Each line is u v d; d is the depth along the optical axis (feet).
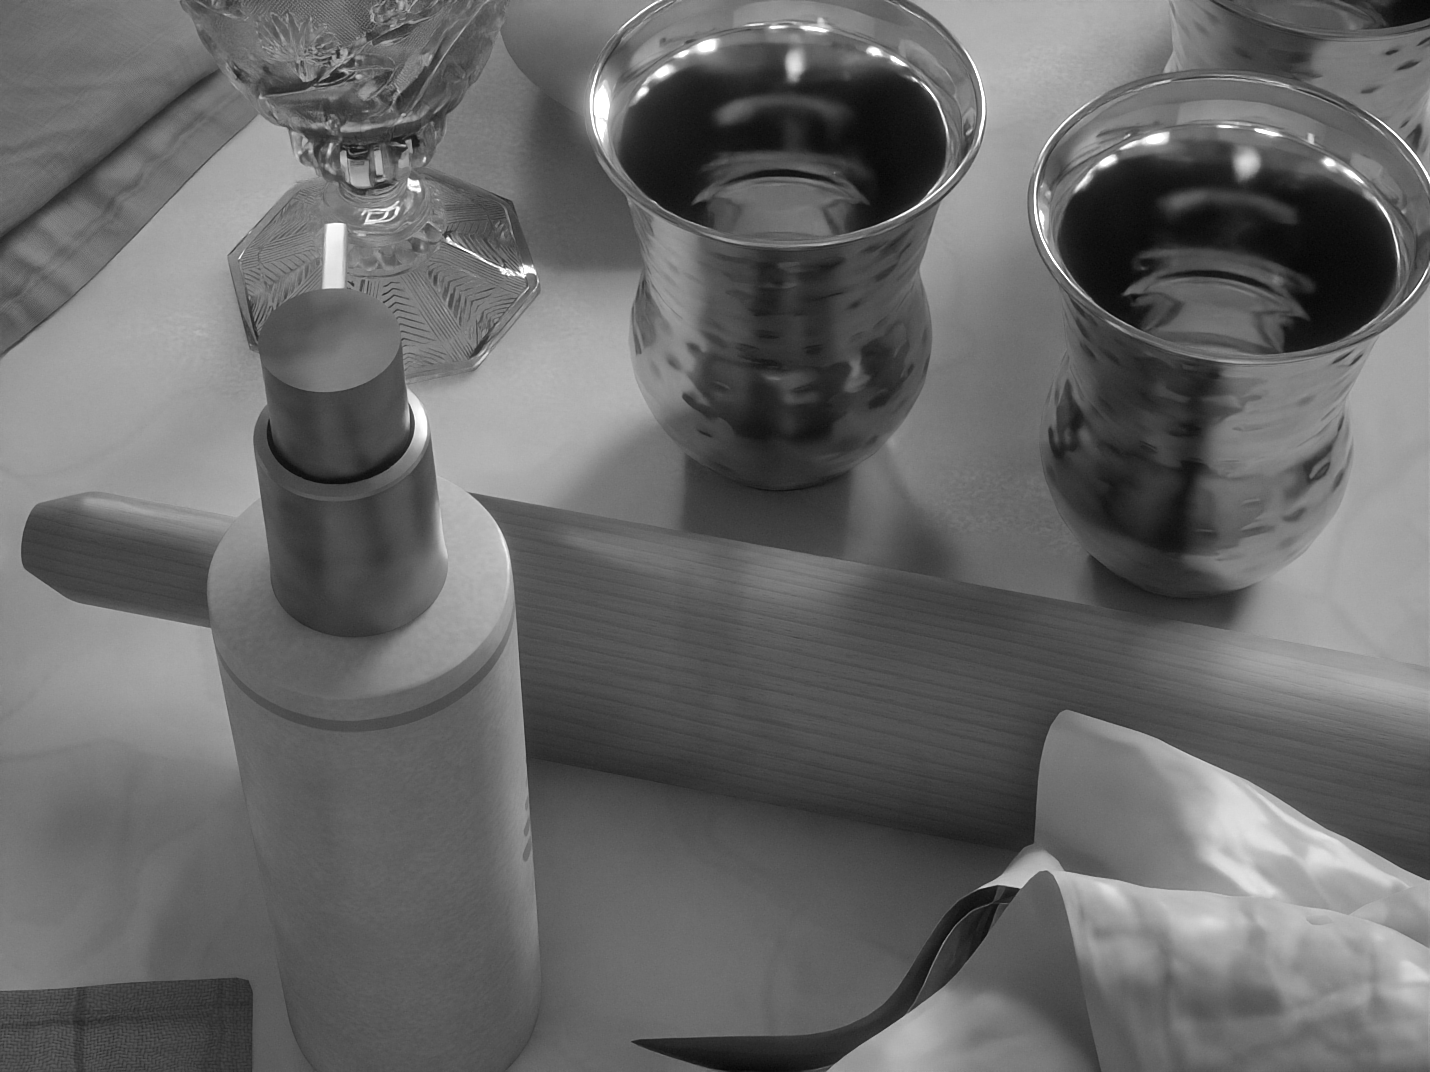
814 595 2.330
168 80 2.859
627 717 2.333
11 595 2.563
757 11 2.493
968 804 2.307
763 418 2.495
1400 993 1.903
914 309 2.522
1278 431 2.353
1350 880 2.162
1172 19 2.608
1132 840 2.204
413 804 1.997
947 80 2.438
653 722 2.330
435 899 2.082
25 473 2.643
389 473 1.842
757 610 2.322
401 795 1.986
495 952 2.173
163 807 2.436
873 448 2.562
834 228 2.637
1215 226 2.486
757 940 2.362
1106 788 2.218
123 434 2.669
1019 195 2.843
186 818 2.429
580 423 2.676
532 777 2.453
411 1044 2.206
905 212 2.326
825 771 2.319
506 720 2.018
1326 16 2.745
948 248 2.803
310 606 1.914
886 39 2.477
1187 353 2.242
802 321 2.417
